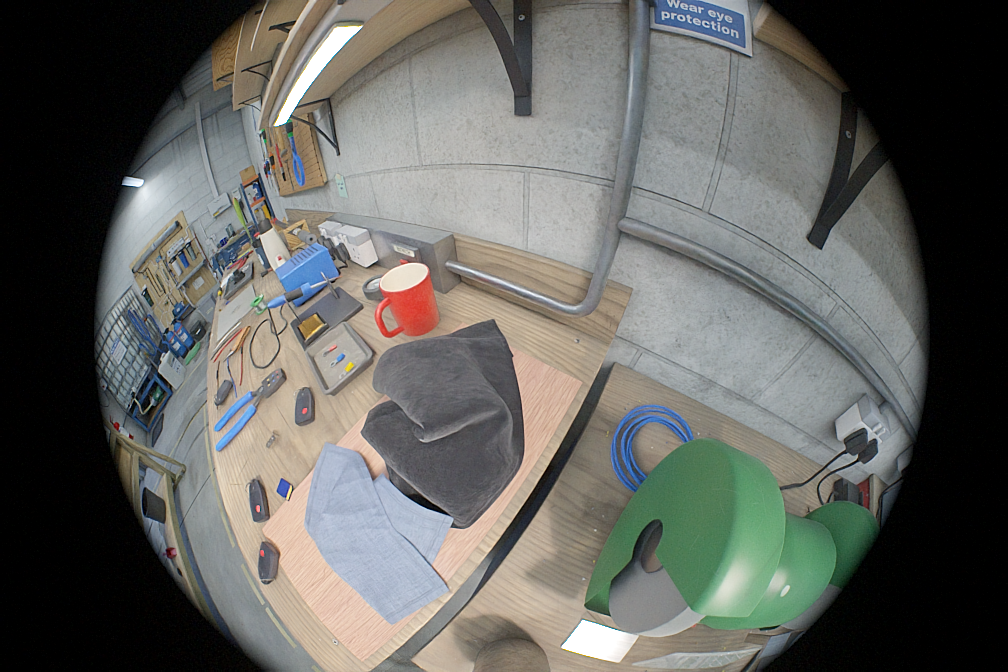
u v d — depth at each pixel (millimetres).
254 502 144
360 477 201
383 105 286
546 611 150
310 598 92
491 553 741
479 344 333
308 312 407
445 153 312
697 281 234
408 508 175
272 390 276
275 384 280
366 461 230
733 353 248
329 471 212
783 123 62
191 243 1198
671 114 137
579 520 229
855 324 85
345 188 537
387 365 285
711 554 58
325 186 609
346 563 130
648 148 176
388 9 75
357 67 213
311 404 265
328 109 340
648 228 220
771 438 252
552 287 355
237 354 335
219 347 342
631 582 110
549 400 293
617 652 62
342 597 109
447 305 425
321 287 471
